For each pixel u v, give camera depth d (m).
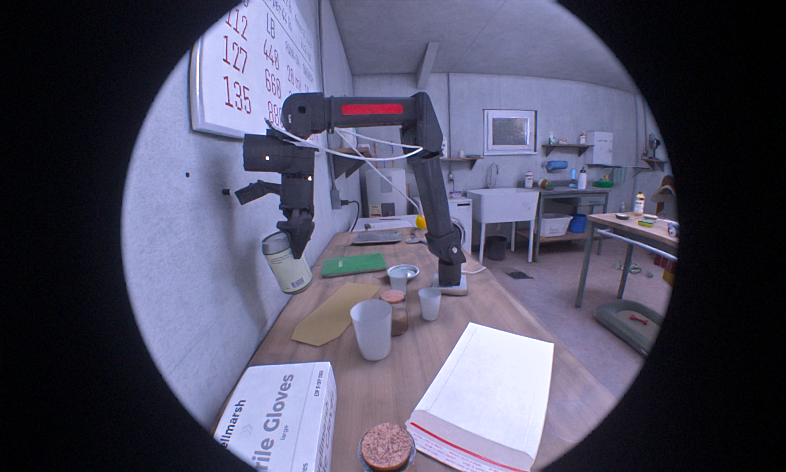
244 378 0.291
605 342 1.499
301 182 0.407
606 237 3.636
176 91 0.268
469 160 3.177
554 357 0.379
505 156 3.198
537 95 3.023
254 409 0.246
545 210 3.435
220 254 0.372
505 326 0.476
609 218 1.636
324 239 1.079
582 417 0.262
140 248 0.220
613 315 1.633
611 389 1.115
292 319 0.538
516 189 3.190
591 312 1.859
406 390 0.345
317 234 0.972
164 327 0.241
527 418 0.280
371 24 1.753
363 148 1.222
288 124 0.375
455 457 0.242
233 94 0.391
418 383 0.357
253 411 0.243
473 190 3.171
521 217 2.787
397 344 0.447
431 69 2.515
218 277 0.362
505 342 0.428
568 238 2.939
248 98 0.445
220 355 0.340
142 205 0.225
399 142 3.054
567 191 2.755
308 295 0.646
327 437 0.247
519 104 3.039
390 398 0.333
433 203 0.542
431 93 2.935
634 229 1.364
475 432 0.272
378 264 0.806
